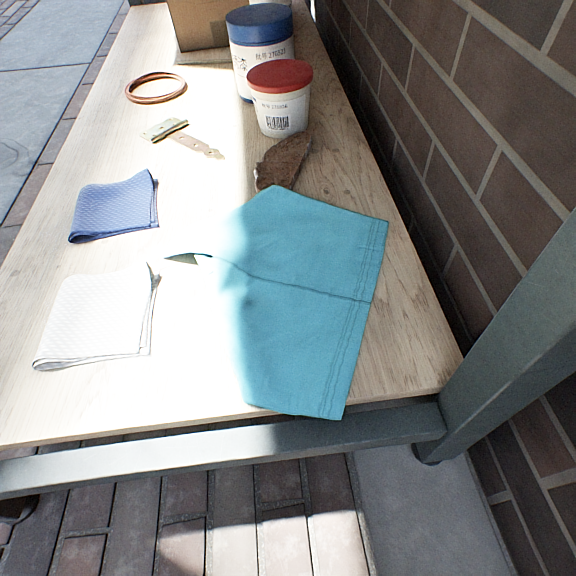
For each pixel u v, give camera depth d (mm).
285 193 500
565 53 238
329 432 342
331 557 399
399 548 400
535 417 313
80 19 1634
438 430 336
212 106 716
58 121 1068
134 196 547
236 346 364
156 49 924
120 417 346
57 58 1368
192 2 822
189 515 435
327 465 455
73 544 424
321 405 337
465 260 397
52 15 1688
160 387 362
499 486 388
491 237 343
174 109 720
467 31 341
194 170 586
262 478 451
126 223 510
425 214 488
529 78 271
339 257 447
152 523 431
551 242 179
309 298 410
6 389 372
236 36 624
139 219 513
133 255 478
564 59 240
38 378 377
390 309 399
